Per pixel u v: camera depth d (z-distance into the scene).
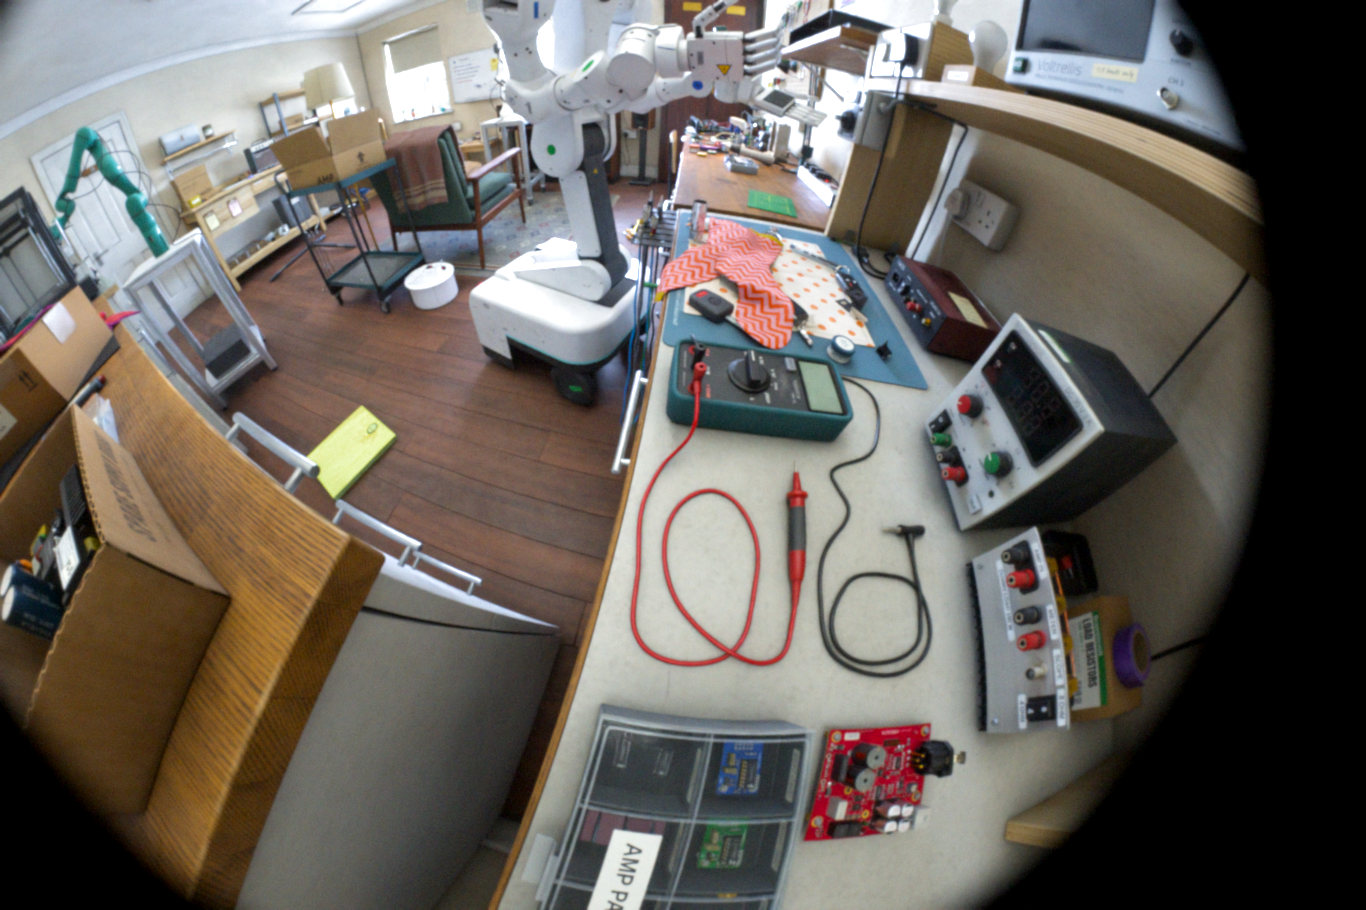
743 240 0.560
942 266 0.497
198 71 1.365
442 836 0.124
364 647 0.097
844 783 0.073
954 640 0.124
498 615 0.257
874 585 0.179
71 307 0.137
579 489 1.007
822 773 0.085
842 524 0.220
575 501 0.977
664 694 0.151
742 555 0.218
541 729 0.508
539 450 1.116
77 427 0.052
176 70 1.160
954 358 0.354
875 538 0.207
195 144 1.663
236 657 0.052
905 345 0.377
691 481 0.269
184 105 1.396
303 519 0.095
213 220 1.820
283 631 0.064
